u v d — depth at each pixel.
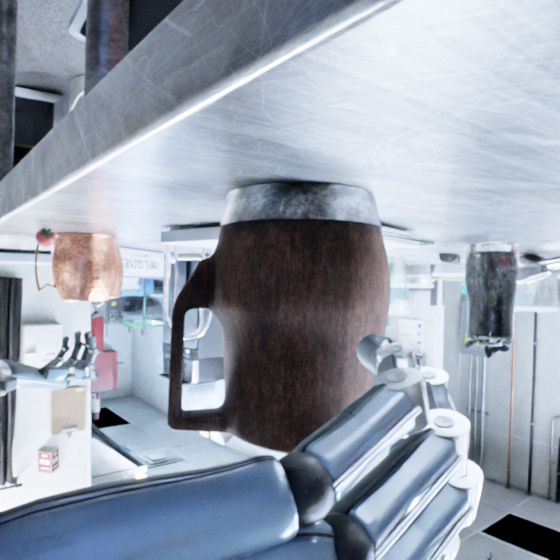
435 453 0.145
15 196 0.452
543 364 4.918
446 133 0.198
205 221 0.522
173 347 0.332
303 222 0.297
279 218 0.299
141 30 1.057
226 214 0.332
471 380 5.564
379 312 0.317
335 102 0.166
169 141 0.217
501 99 0.159
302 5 0.125
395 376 0.144
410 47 0.125
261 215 0.304
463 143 0.212
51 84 2.276
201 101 0.170
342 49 0.127
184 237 0.558
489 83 0.146
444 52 0.127
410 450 0.144
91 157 0.265
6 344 2.960
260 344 0.306
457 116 0.177
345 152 0.232
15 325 2.967
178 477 0.107
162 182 0.311
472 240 0.706
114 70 0.237
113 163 0.260
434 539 0.145
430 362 3.941
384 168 0.263
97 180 0.306
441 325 3.967
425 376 0.190
